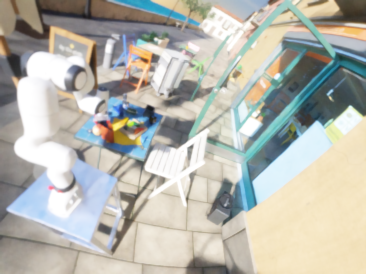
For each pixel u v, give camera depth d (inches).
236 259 49.38
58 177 9.92
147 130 37.60
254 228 48.89
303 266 30.73
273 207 45.14
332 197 31.52
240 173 100.83
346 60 56.90
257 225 48.20
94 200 18.56
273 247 39.92
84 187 17.66
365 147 28.24
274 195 46.40
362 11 46.40
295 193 40.29
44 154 7.05
